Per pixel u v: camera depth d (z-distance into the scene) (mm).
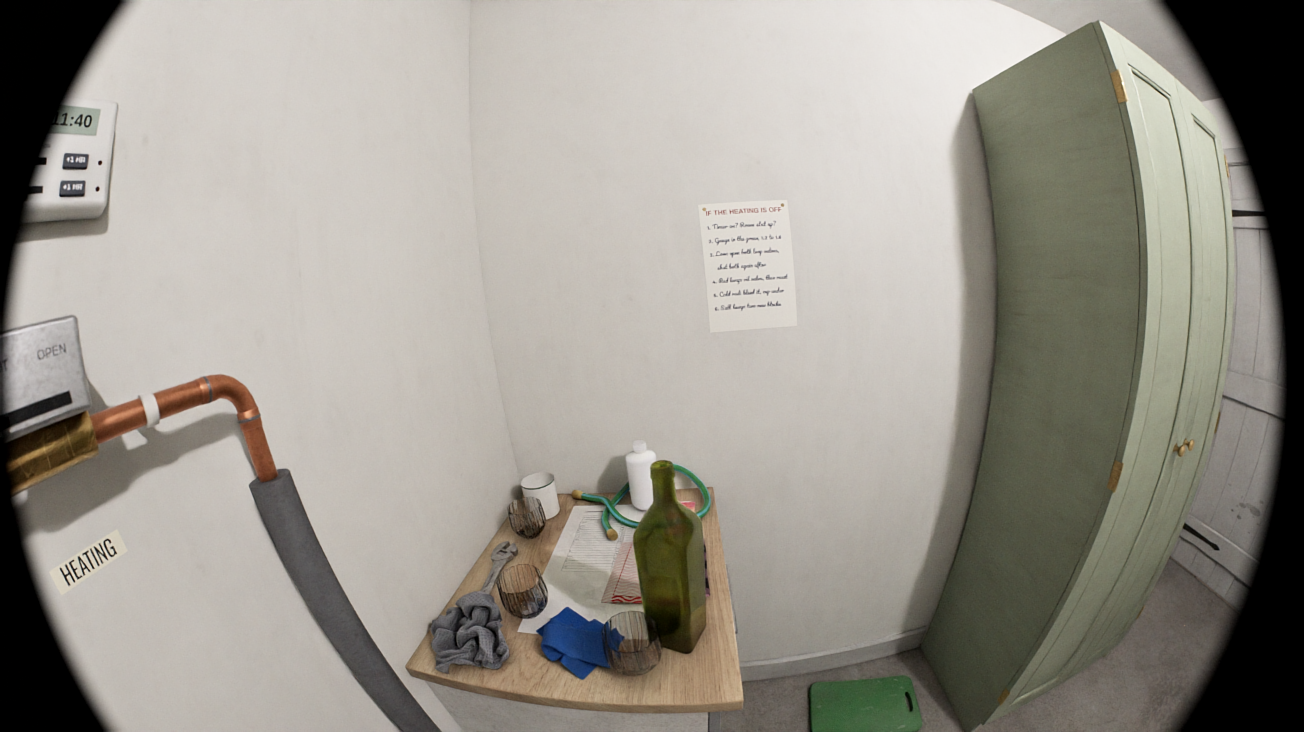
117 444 130
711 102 757
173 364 199
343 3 323
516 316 918
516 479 1007
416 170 616
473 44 746
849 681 1023
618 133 794
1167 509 397
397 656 443
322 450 401
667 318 889
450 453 715
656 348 908
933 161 727
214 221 234
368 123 464
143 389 163
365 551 445
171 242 185
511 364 948
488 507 836
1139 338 341
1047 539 577
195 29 121
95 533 90
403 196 585
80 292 90
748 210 813
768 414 923
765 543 1013
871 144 740
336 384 439
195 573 186
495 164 830
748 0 670
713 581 636
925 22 614
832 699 971
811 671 1130
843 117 732
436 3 566
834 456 935
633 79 756
